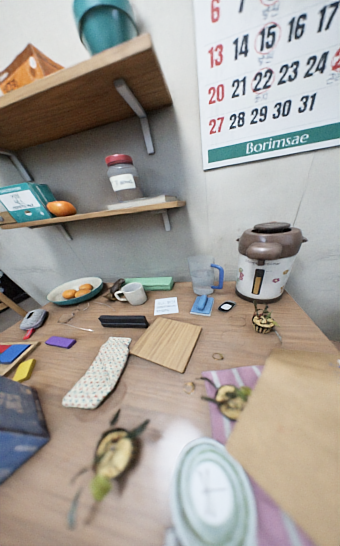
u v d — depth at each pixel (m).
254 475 0.174
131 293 0.538
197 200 0.506
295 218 0.492
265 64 0.314
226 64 0.322
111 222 0.612
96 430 0.259
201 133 0.396
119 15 0.246
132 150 0.449
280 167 0.418
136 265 0.739
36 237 0.730
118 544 0.168
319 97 0.329
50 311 0.621
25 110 0.328
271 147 0.391
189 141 0.415
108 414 0.278
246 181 0.451
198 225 0.560
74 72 0.265
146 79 0.291
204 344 0.388
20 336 0.503
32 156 0.504
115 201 0.555
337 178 0.413
